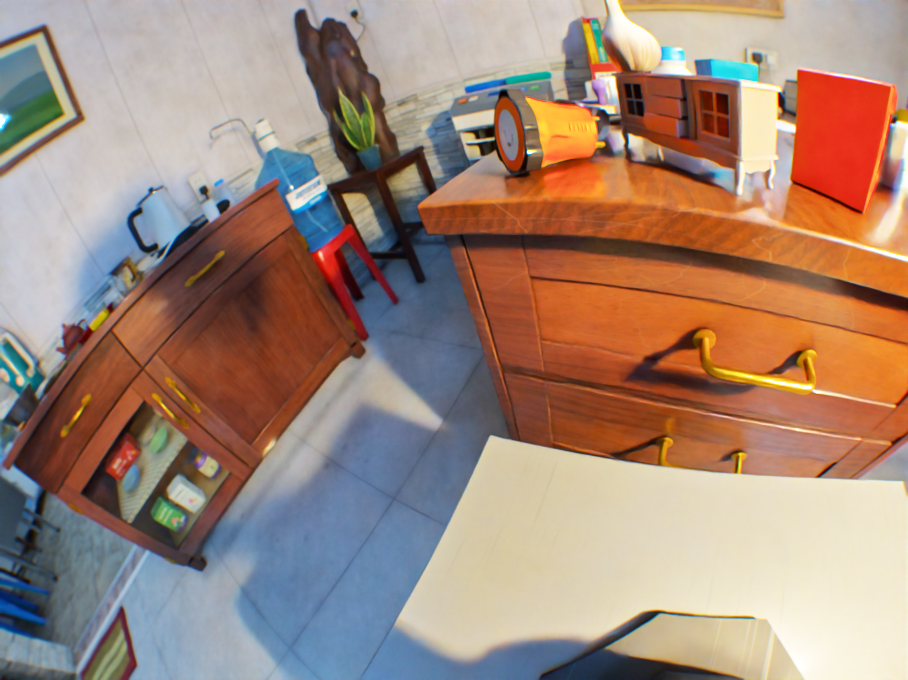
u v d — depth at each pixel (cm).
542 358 34.3
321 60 107.2
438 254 184.5
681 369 24.8
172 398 71.0
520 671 12.7
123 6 33.1
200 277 73.8
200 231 69.9
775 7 28.0
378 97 124.4
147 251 69.3
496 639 15.0
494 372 40.4
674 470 19.6
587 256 23.0
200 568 73.6
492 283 30.2
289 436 115.0
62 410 38.9
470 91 97.0
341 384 128.3
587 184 19.7
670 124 16.4
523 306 30.2
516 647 14.2
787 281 13.8
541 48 89.1
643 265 20.8
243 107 99.9
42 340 48.8
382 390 119.2
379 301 166.0
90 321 56.6
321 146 141.4
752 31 40.0
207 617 59.7
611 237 18.9
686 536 15.7
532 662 13.1
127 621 52.9
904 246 5.4
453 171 155.0
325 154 144.9
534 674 12.3
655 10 55.6
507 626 15.6
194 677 41.0
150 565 75.9
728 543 13.6
